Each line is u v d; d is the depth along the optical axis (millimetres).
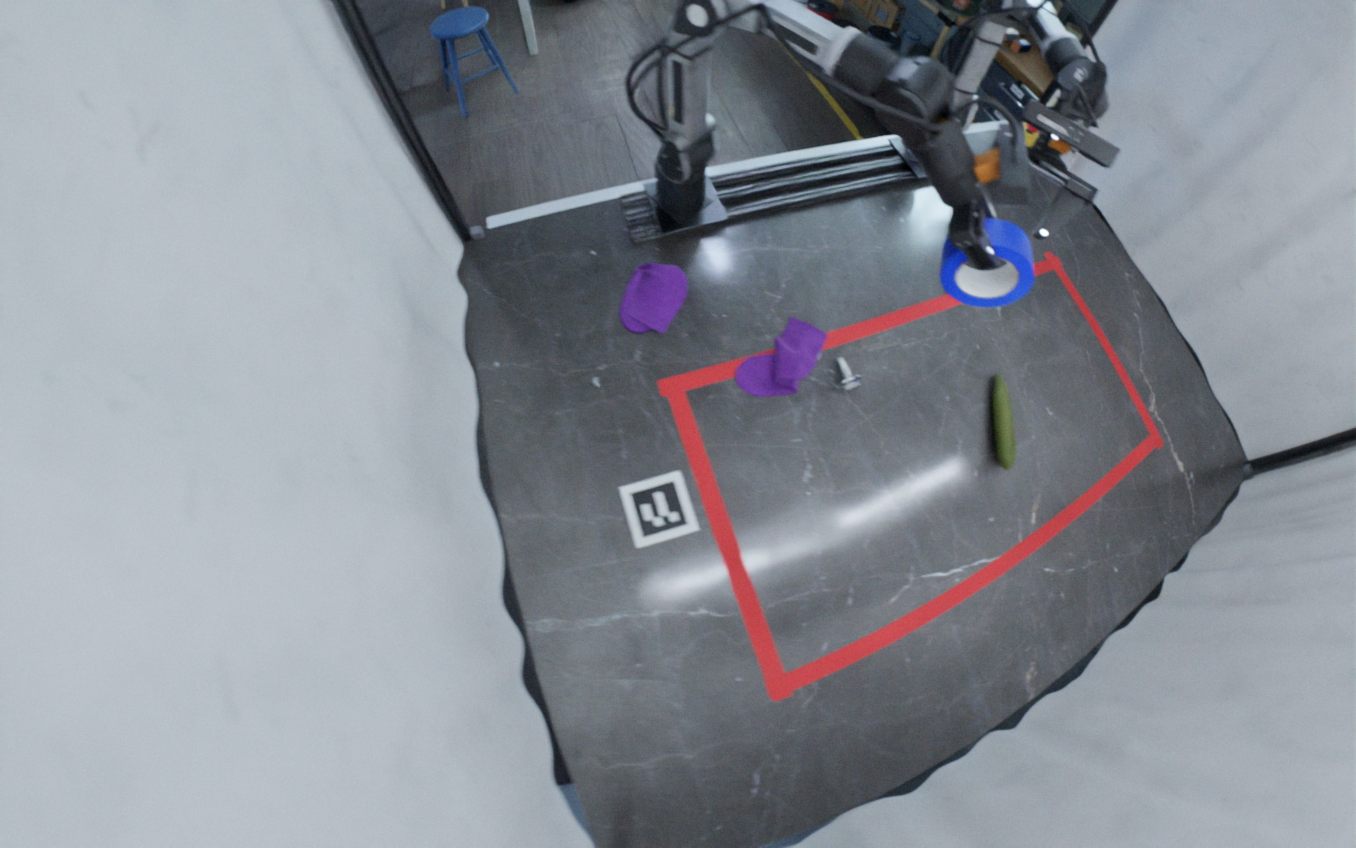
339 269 361
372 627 256
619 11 2740
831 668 489
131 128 149
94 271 128
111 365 127
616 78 2337
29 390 81
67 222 114
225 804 79
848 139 2156
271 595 176
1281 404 530
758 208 858
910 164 937
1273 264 530
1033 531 574
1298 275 484
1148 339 757
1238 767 138
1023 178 364
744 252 830
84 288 121
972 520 590
